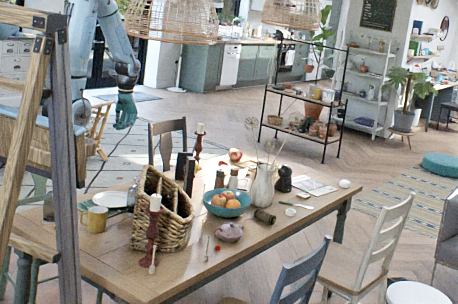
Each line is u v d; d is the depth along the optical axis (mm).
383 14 7875
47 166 1693
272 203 2919
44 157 1694
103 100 7603
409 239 4524
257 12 10912
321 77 12667
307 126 6627
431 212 5203
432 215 5129
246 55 9927
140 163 5331
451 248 3505
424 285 2590
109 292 2080
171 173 3134
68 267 1706
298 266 1983
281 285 1924
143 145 5894
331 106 6144
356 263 3010
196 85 9109
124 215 2513
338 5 12581
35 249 1696
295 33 11654
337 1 12501
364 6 8026
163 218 2200
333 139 6365
